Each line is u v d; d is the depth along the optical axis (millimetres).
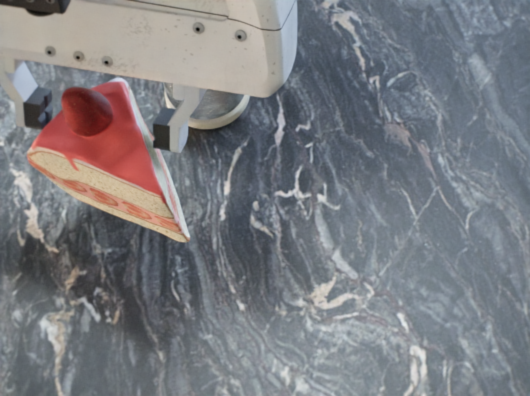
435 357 651
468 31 762
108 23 562
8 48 582
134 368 656
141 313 672
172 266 686
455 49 755
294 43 577
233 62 559
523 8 770
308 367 652
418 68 749
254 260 686
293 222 697
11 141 734
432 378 645
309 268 682
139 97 747
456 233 689
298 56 758
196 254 690
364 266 681
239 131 731
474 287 672
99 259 691
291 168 716
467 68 748
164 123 600
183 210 705
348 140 724
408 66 750
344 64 753
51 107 628
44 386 653
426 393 641
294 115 735
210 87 571
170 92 713
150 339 664
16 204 712
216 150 725
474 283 673
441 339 657
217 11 549
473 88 740
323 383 647
